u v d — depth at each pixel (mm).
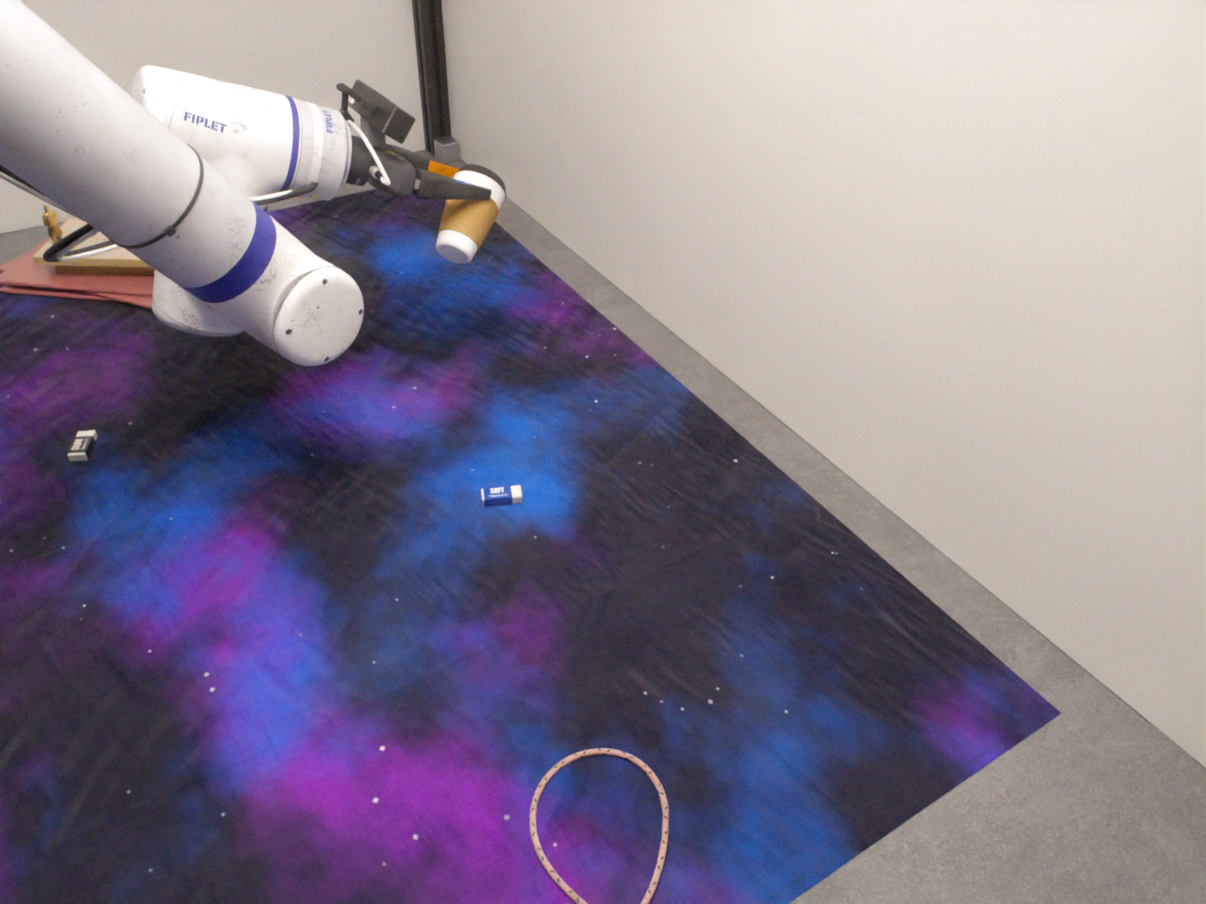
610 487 1054
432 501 1027
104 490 1024
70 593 911
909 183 869
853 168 922
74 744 785
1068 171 732
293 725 806
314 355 878
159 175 697
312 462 1071
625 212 1311
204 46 1471
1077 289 758
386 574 943
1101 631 849
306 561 953
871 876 721
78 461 1060
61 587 916
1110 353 752
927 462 967
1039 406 827
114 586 919
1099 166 709
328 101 1625
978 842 745
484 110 1590
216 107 872
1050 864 733
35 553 950
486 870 714
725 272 1157
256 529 986
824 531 1011
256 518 998
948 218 844
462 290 1377
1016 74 742
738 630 902
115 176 673
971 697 851
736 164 1072
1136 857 740
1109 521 804
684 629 901
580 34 1260
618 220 1334
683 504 1036
